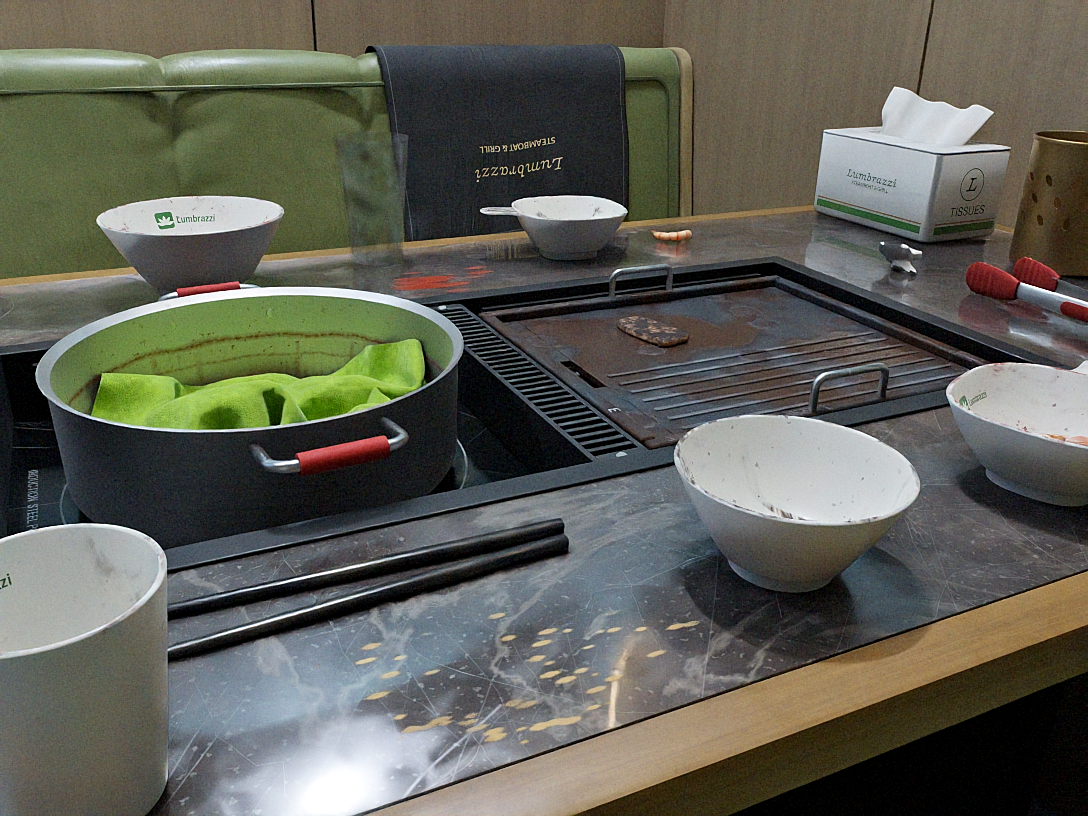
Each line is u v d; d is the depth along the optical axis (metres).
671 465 0.581
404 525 0.510
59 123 1.346
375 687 0.392
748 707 0.385
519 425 0.685
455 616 0.437
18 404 0.741
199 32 1.500
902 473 0.464
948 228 1.114
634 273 0.963
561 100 1.659
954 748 0.882
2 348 0.734
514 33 1.719
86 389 0.658
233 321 0.749
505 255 1.027
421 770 0.351
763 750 0.368
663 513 0.527
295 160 1.497
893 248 0.986
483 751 0.360
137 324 0.699
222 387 0.613
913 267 1.015
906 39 1.321
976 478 0.573
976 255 1.067
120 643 0.290
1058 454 0.510
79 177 1.374
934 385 0.724
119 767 0.309
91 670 0.285
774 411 0.693
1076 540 0.510
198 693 0.387
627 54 1.711
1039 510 0.539
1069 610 0.451
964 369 0.781
